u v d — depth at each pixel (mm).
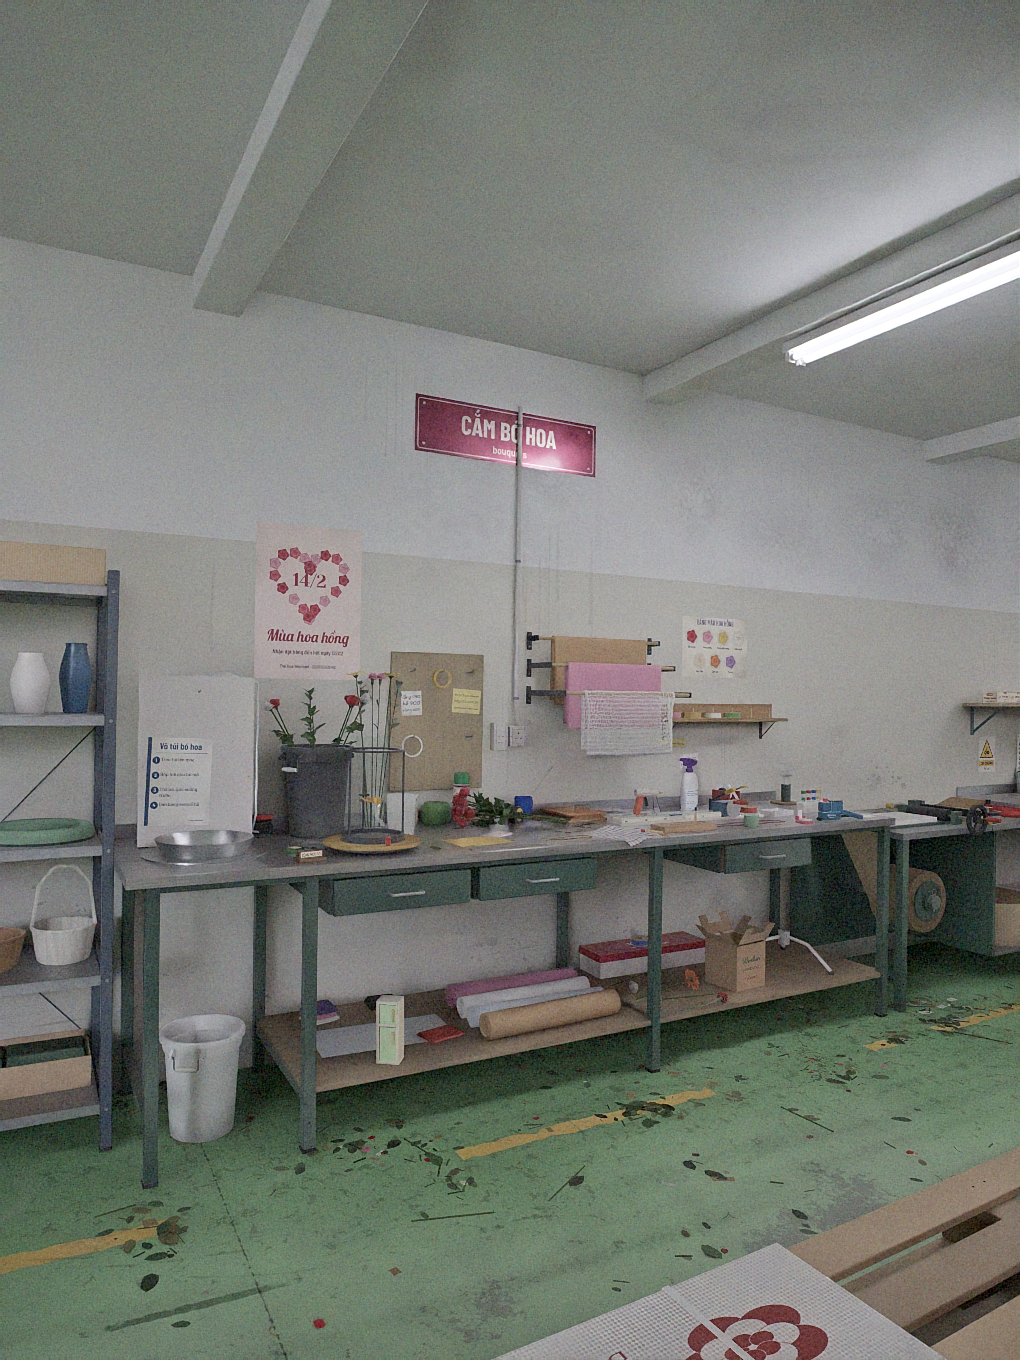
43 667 2797
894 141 2429
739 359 3750
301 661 3494
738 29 2025
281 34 2062
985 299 3389
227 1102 2859
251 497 3411
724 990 3762
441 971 3774
